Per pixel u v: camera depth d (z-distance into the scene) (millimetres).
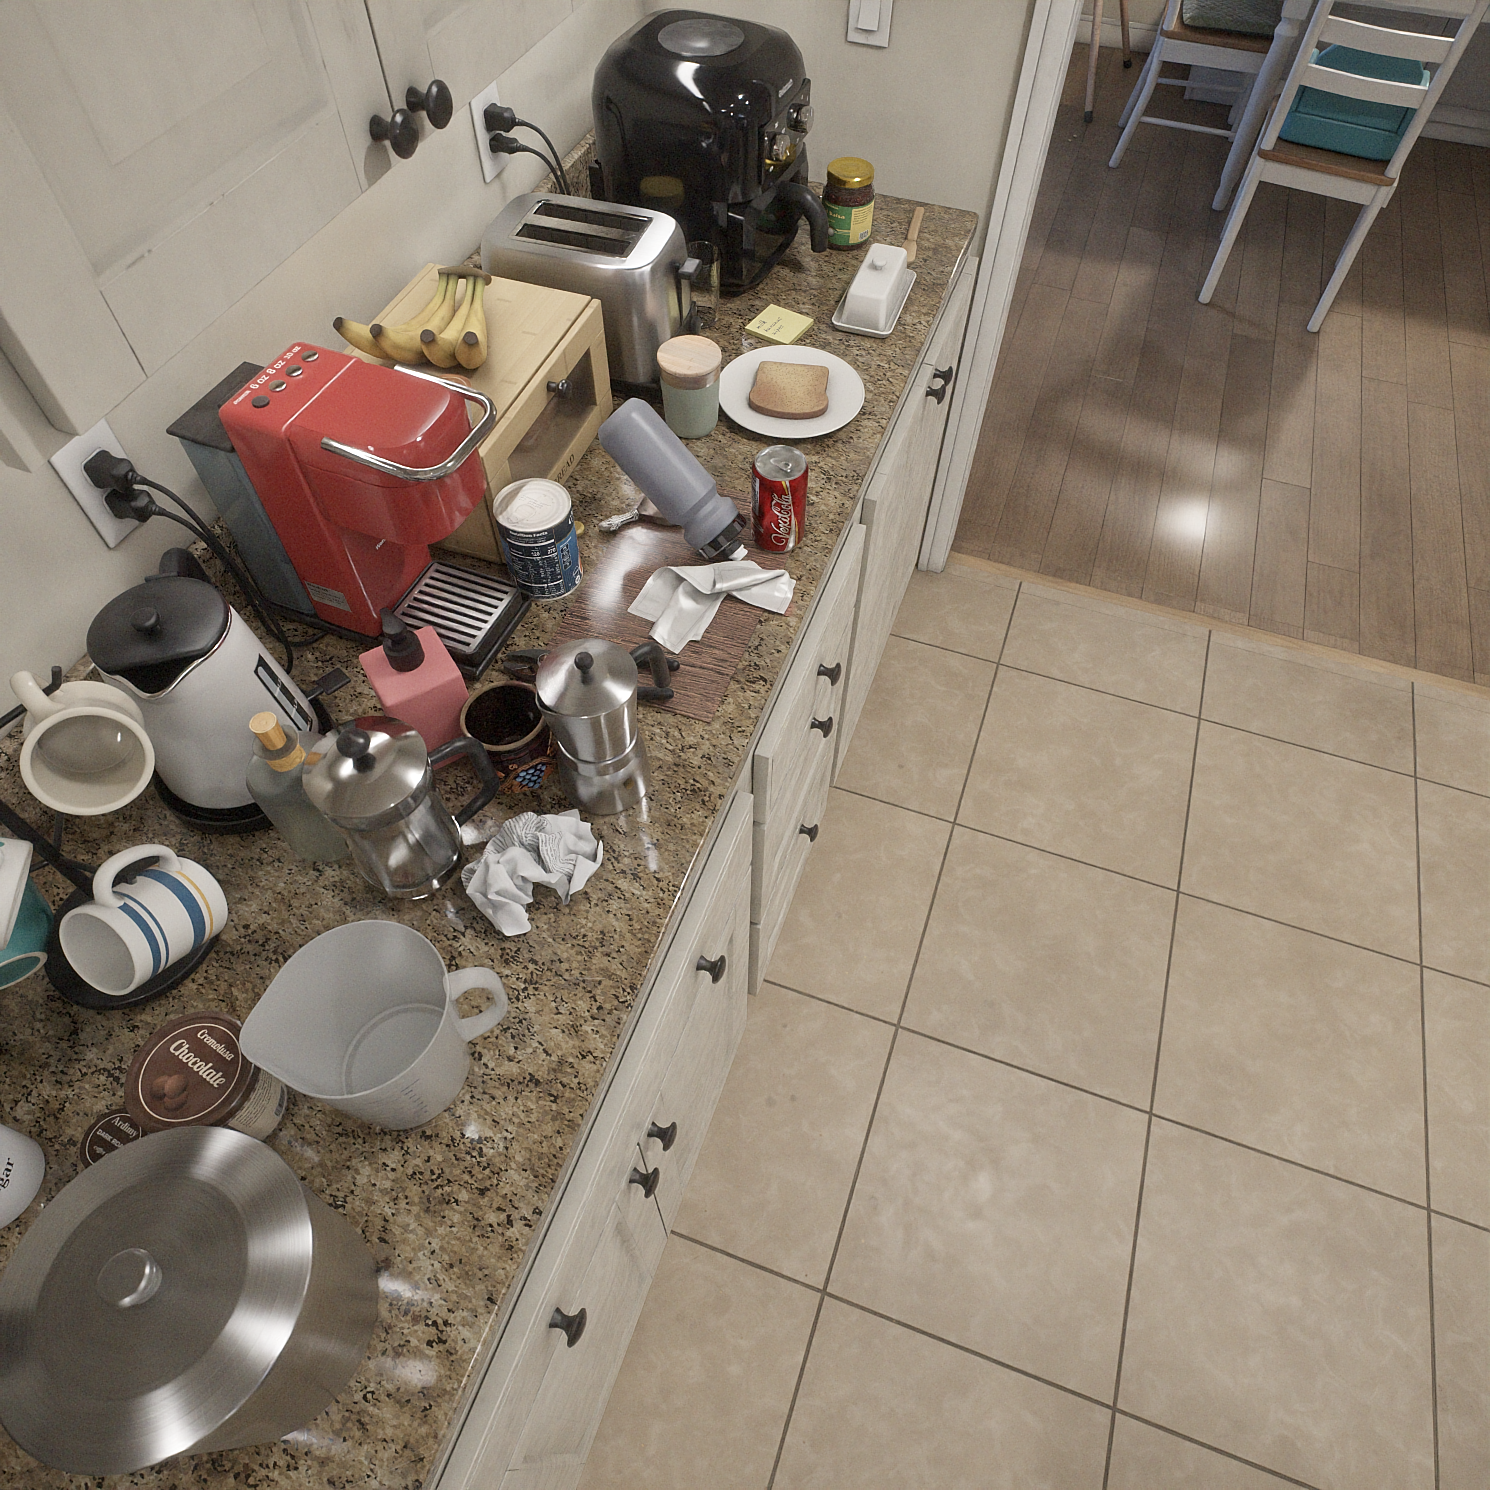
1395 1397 1527
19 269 516
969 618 2426
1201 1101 1777
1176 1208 1676
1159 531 2609
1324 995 1892
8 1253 798
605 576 1228
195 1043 790
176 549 966
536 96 1504
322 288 1194
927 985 1893
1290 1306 1595
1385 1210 1678
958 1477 1463
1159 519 2635
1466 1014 1875
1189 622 2428
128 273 575
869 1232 1648
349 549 1037
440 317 1190
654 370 1394
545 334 1223
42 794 731
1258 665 2354
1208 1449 1487
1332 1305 1597
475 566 1239
